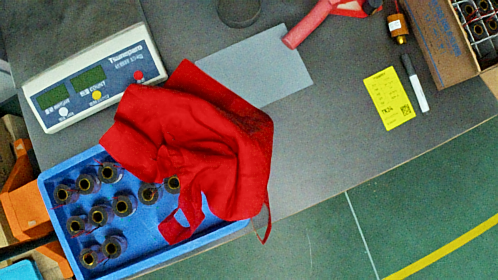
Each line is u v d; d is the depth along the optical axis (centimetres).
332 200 162.1
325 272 161.0
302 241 161.5
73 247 79.3
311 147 84.8
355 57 85.5
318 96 85.2
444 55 76.6
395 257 161.2
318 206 162.0
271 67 85.4
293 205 84.3
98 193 83.2
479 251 161.2
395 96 85.2
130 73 79.0
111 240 76.8
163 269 161.0
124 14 73.7
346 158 84.7
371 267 161.0
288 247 161.4
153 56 78.6
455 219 161.8
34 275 140.0
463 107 85.2
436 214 161.9
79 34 73.6
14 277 145.1
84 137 84.8
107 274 78.0
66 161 78.1
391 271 161.0
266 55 85.5
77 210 83.0
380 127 85.0
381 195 162.2
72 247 78.9
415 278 160.8
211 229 82.5
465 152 162.9
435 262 161.1
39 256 146.7
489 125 163.4
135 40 76.5
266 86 85.3
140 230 82.9
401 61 85.5
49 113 78.7
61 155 84.7
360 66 85.5
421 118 85.1
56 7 73.8
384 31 85.8
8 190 120.1
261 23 85.8
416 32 84.2
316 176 84.6
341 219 161.8
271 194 84.4
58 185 77.2
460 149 162.9
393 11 86.0
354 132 84.9
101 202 83.1
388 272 160.9
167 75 83.1
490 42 79.3
